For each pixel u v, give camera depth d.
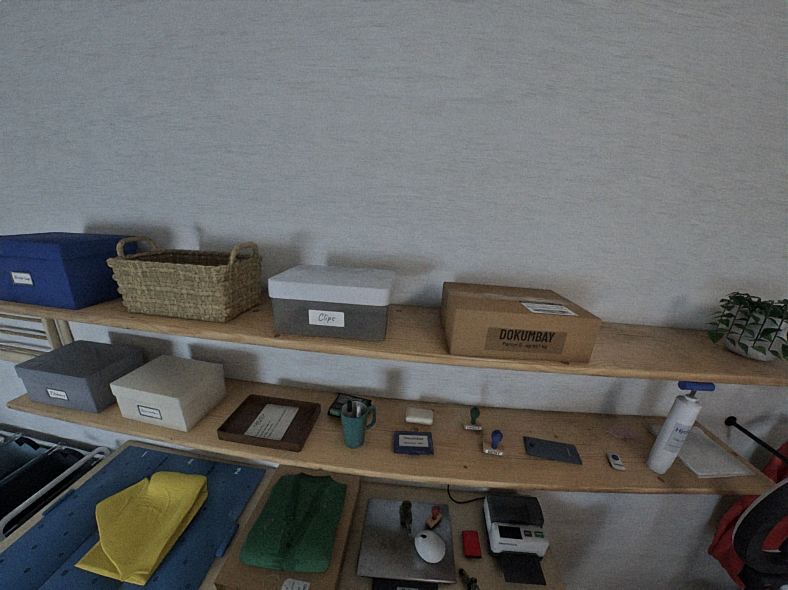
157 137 0.733
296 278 0.577
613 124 0.653
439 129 0.689
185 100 0.699
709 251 0.724
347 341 0.574
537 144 0.682
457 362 0.547
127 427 0.688
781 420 0.874
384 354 0.552
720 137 0.637
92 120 0.726
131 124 0.725
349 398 0.864
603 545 1.116
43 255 0.561
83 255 0.606
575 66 0.621
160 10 0.633
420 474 0.652
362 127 0.699
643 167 0.676
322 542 0.730
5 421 1.169
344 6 0.615
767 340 0.567
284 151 0.727
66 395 0.702
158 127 0.724
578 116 0.654
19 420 1.154
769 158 0.639
